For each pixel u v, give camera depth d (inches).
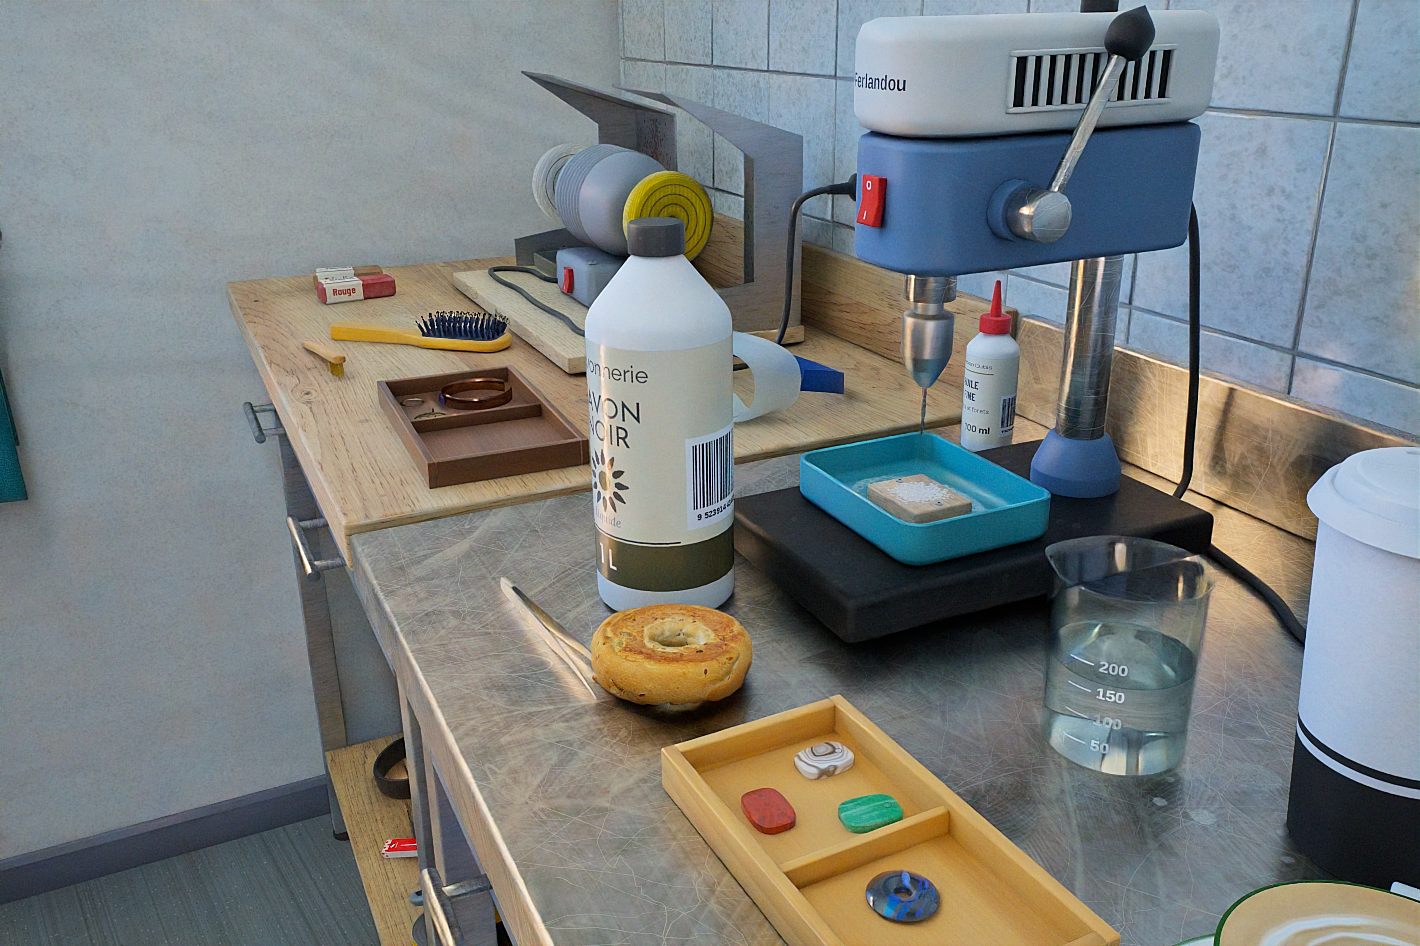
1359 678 18.83
